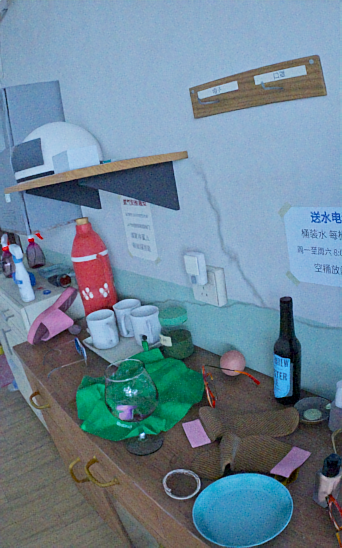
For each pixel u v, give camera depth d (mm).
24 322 1244
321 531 401
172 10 666
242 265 783
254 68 581
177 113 780
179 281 986
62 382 926
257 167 665
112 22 836
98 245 1159
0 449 1837
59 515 1367
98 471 836
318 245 614
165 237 972
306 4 444
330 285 618
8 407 2254
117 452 653
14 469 1674
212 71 658
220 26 595
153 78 798
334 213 567
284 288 709
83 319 1316
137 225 1061
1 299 1539
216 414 691
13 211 1287
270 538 393
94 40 928
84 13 920
